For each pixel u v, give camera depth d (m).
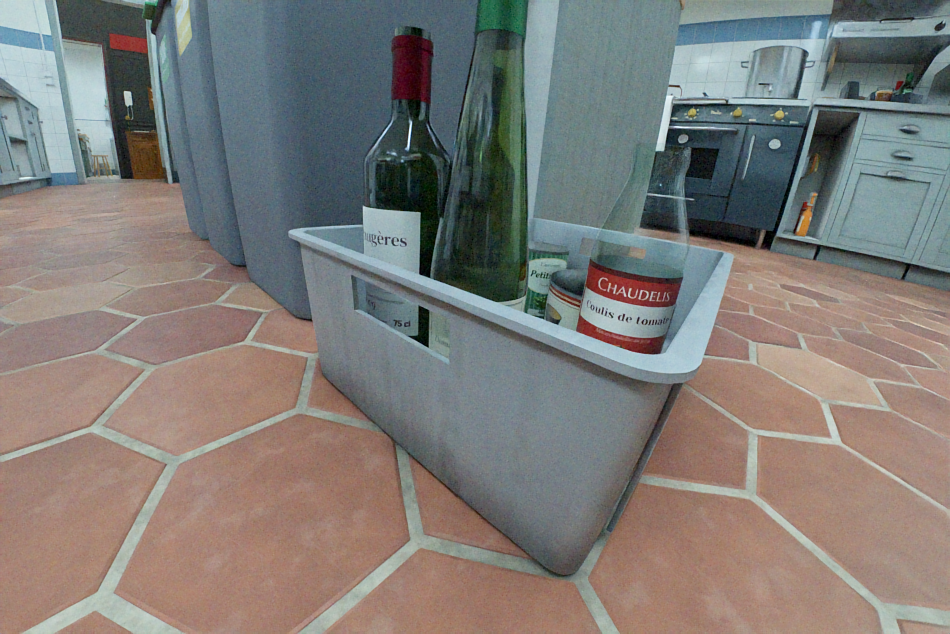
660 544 0.188
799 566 0.171
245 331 0.400
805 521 0.201
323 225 0.405
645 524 0.201
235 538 0.169
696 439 0.281
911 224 1.383
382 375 0.233
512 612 0.151
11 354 0.290
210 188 0.635
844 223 1.582
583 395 0.125
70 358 0.302
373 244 0.255
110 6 4.117
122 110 4.710
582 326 0.281
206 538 0.166
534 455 0.151
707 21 2.237
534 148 0.616
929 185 1.299
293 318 0.448
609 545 0.187
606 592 0.162
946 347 0.557
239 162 0.456
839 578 0.162
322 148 0.371
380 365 0.231
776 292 0.855
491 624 0.145
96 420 0.232
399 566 0.169
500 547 0.183
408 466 0.235
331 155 0.382
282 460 0.225
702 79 2.368
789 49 1.571
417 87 0.230
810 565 0.171
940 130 1.219
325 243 0.235
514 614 0.150
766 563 0.174
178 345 0.352
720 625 0.144
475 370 0.163
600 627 0.146
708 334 0.131
